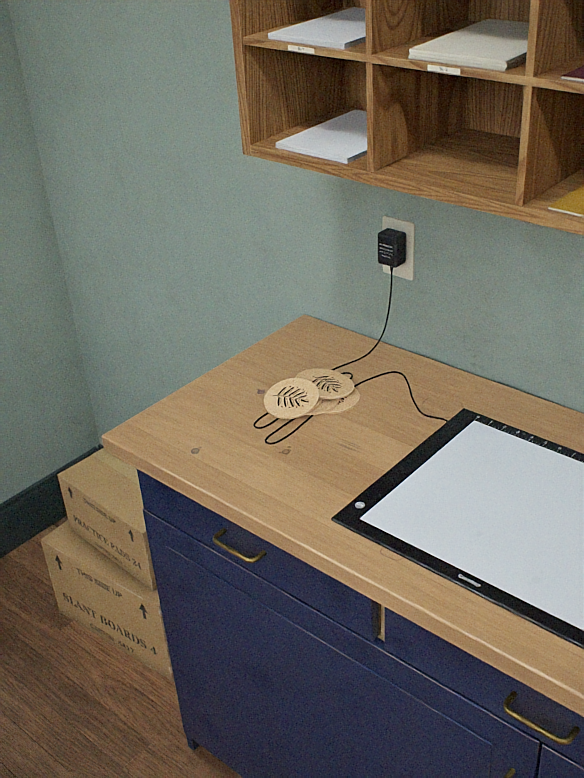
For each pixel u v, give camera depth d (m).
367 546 1.358
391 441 1.571
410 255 1.728
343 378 1.721
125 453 1.604
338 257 1.860
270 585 1.542
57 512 2.835
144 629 2.263
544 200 1.247
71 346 2.690
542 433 1.566
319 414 1.651
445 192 1.302
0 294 2.450
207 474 1.523
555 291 1.561
